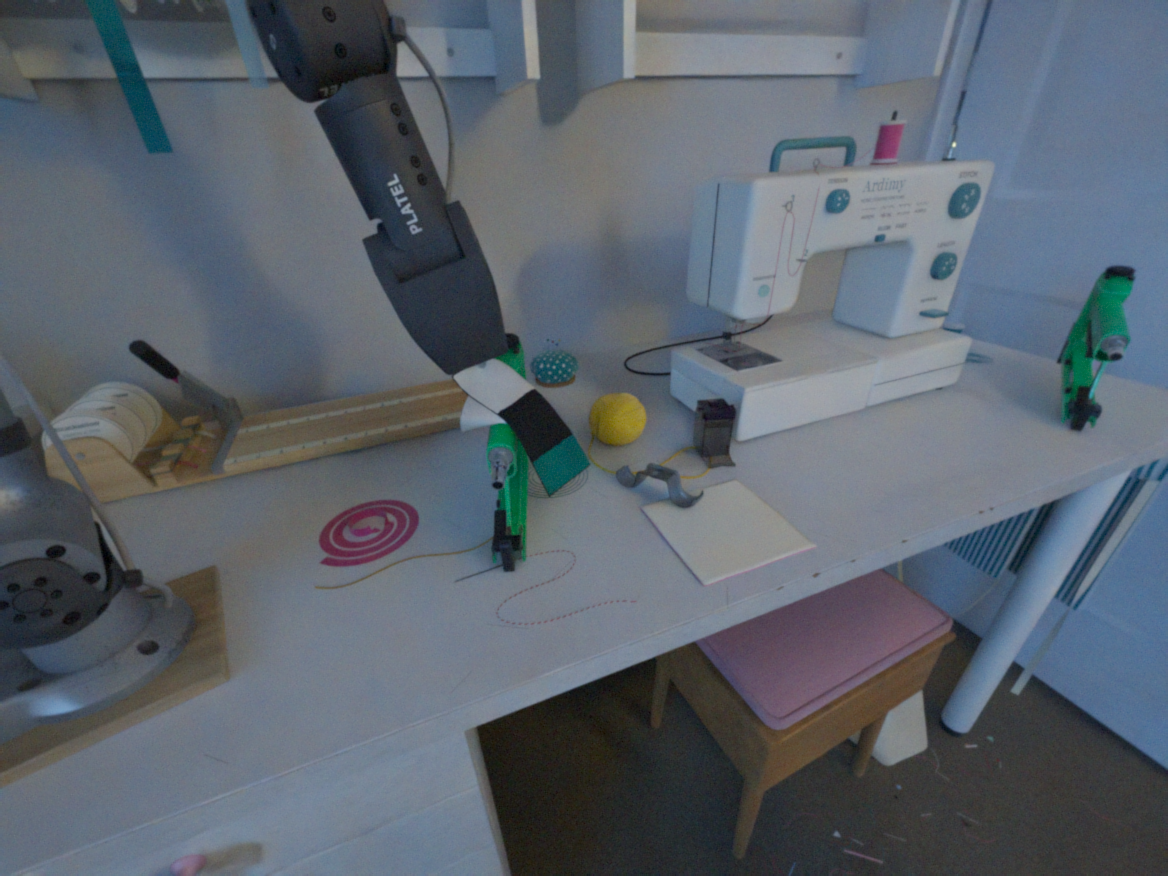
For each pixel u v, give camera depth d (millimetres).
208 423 751
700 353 680
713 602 402
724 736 747
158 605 387
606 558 453
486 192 753
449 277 395
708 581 418
